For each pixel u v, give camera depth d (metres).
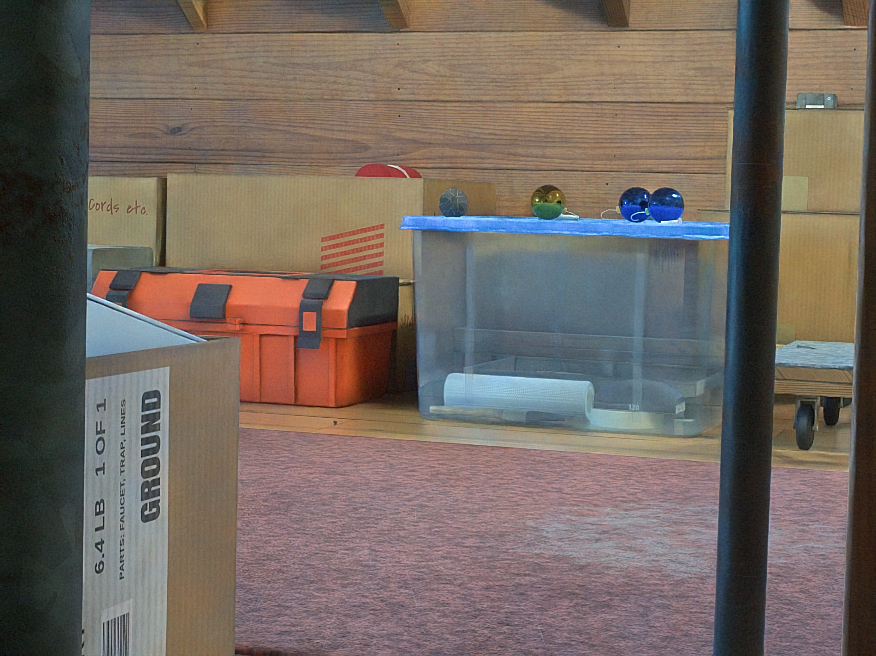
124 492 1.007
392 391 3.156
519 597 1.534
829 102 3.489
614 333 3.249
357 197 3.335
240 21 3.946
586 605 1.511
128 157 4.057
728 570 1.201
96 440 0.977
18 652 0.362
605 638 1.397
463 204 2.784
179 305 2.987
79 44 0.363
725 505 1.201
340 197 3.346
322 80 3.890
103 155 4.077
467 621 1.442
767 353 1.189
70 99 0.362
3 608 0.360
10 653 0.361
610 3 3.613
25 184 0.356
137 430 1.018
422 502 2.003
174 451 1.060
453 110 3.795
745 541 1.195
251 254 3.411
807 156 3.127
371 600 1.508
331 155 3.893
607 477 2.224
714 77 3.609
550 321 3.285
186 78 3.998
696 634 1.418
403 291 3.167
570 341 3.250
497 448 2.459
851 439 1.068
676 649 1.369
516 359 3.197
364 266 3.338
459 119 3.792
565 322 3.276
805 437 2.544
